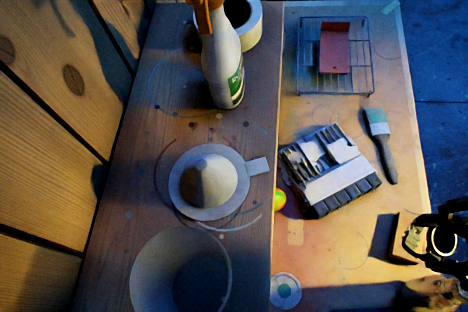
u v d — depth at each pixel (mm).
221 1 374
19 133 325
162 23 607
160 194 463
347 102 1007
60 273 393
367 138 949
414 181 882
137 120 520
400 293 772
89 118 442
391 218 847
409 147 925
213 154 473
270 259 412
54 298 384
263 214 436
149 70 562
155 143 499
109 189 474
